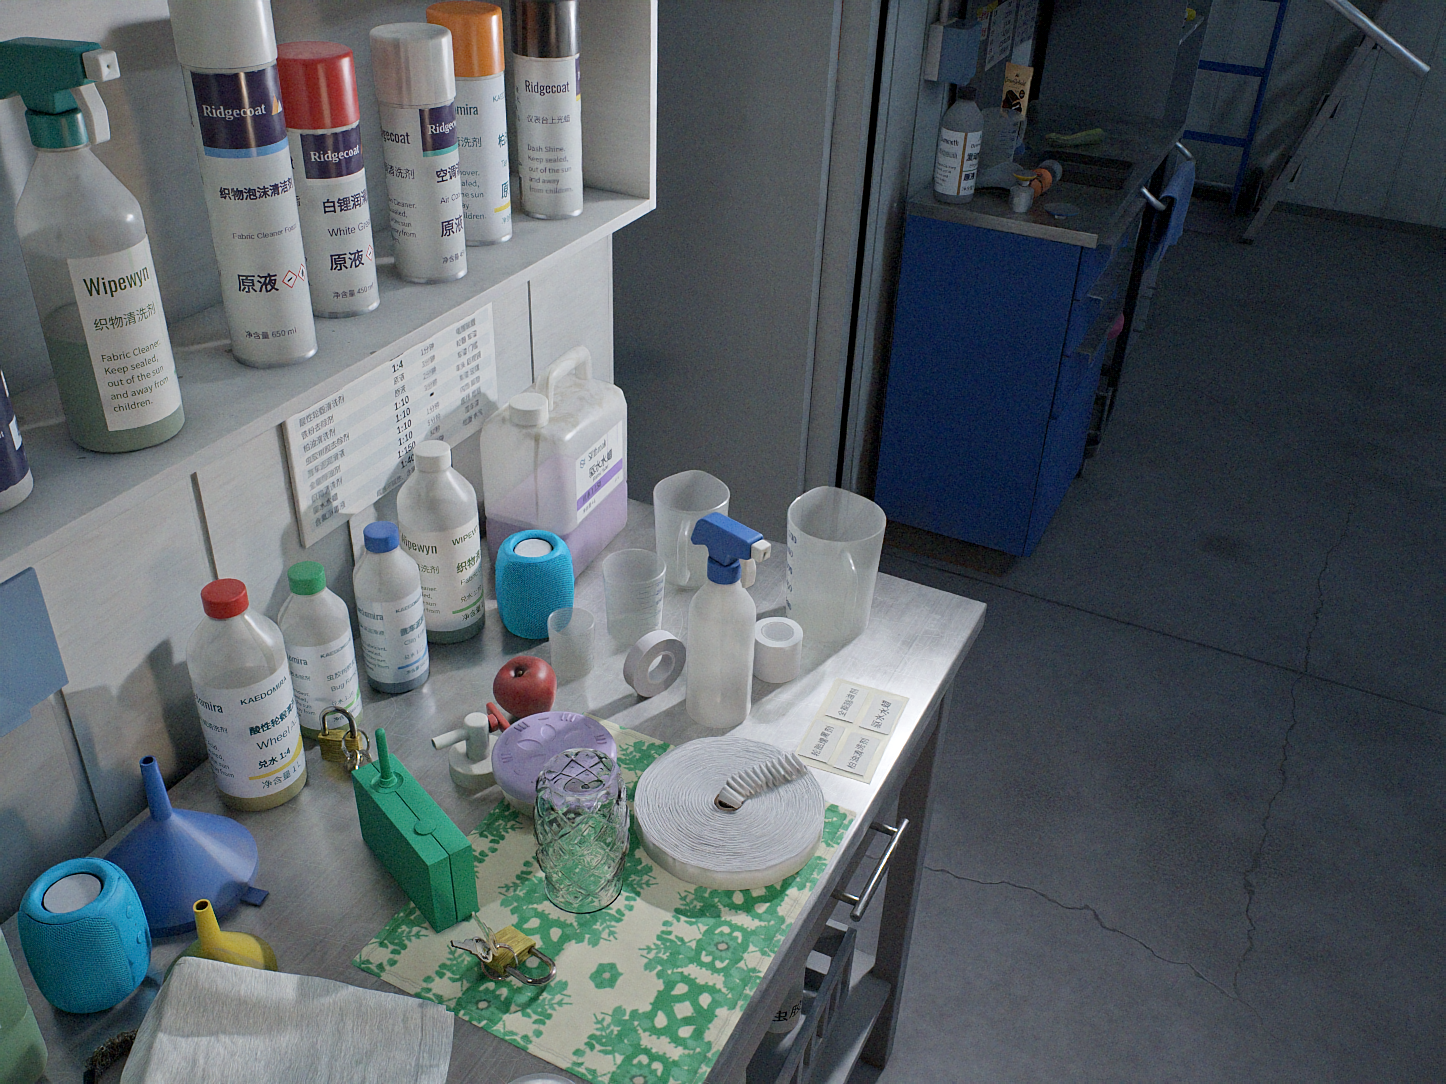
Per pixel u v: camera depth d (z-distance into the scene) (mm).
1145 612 3099
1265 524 3456
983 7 3017
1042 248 2758
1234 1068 2060
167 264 1101
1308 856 2450
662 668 1439
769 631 1475
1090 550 3320
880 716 1416
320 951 1132
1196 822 2516
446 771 1325
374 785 1184
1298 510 3523
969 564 3226
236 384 1030
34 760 1157
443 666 1467
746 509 3205
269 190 987
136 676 1240
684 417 3165
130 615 1212
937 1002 2146
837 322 2891
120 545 1179
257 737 1220
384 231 1329
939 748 1694
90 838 1243
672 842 1218
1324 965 2236
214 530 1281
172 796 1282
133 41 1013
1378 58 5227
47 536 841
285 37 1150
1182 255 5161
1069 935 2273
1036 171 2885
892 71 2680
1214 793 2585
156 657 1257
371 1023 1060
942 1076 2030
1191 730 2743
